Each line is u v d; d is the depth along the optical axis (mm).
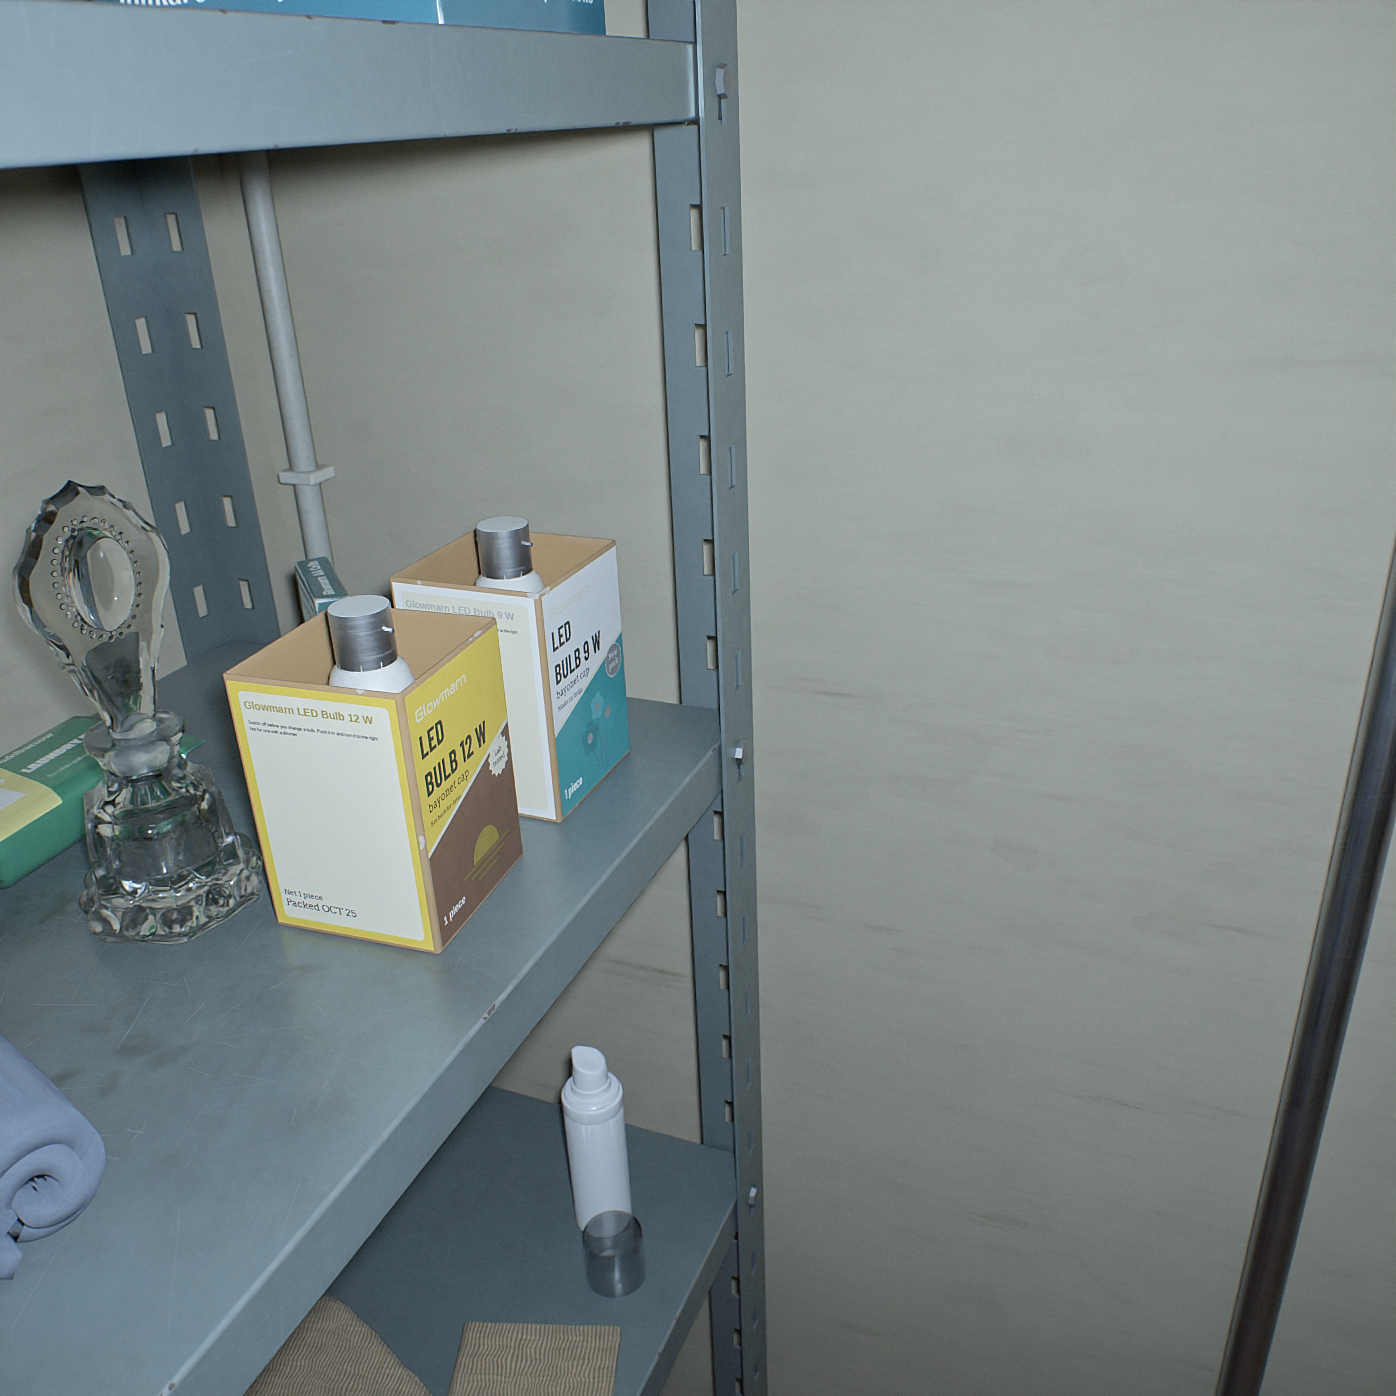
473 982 444
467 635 481
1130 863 672
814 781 728
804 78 573
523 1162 765
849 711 700
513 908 485
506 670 517
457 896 467
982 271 578
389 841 443
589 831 534
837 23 559
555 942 469
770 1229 898
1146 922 683
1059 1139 766
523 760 534
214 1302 326
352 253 702
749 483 667
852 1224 864
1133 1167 753
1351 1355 749
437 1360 644
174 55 253
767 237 610
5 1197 332
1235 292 542
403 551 774
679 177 537
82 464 653
